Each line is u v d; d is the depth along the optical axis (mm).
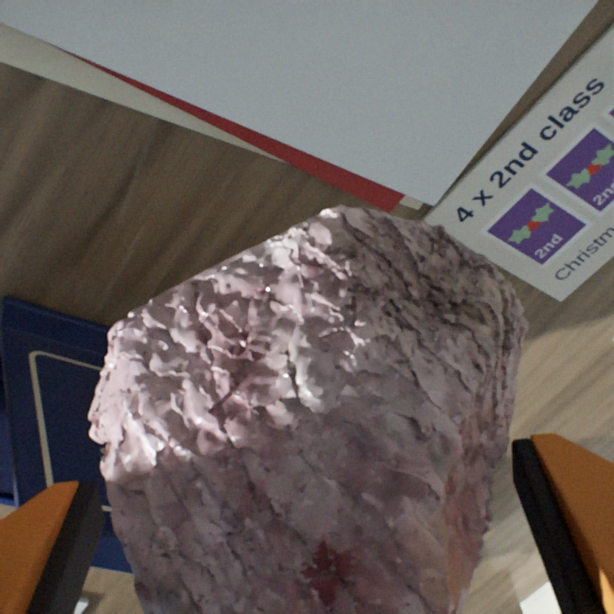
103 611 356
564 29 215
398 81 217
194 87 208
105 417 93
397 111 222
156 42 200
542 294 283
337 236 85
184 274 253
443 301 83
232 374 84
